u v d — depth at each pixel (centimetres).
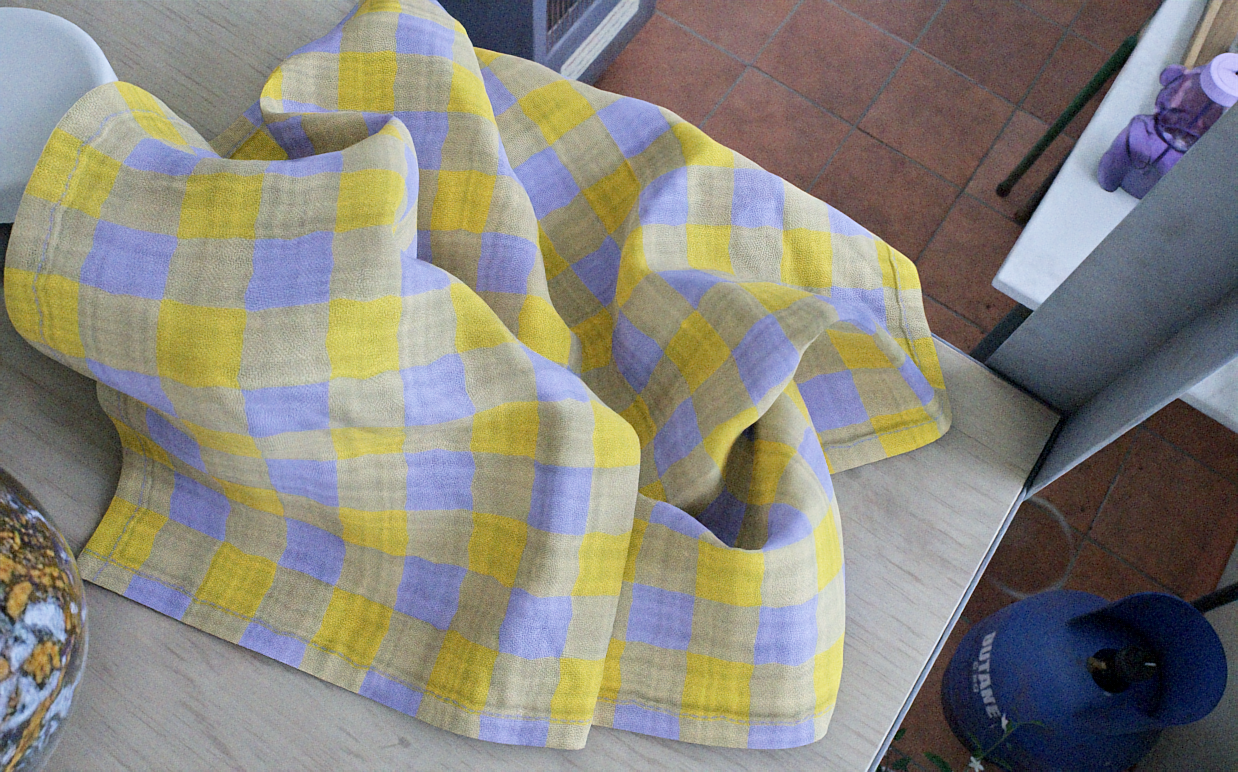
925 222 213.4
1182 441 199.3
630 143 39.3
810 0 233.0
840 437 38.5
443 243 37.6
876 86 225.4
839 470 38.0
